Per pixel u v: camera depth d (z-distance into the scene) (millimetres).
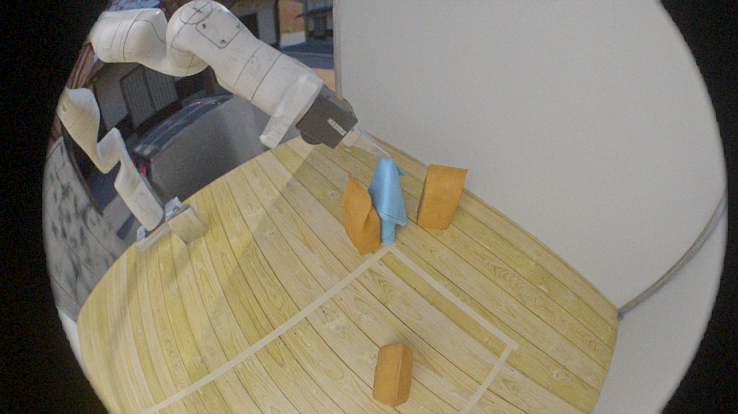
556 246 463
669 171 135
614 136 237
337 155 700
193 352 254
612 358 228
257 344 307
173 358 222
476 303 392
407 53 498
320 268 432
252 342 307
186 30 88
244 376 257
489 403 248
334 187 596
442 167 409
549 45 250
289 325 344
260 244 457
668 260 160
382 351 236
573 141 321
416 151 687
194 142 1095
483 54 366
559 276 424
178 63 119
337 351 322
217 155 1356
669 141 115
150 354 195
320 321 357
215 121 1228
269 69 175
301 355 308
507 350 318
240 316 337
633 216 251
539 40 258
